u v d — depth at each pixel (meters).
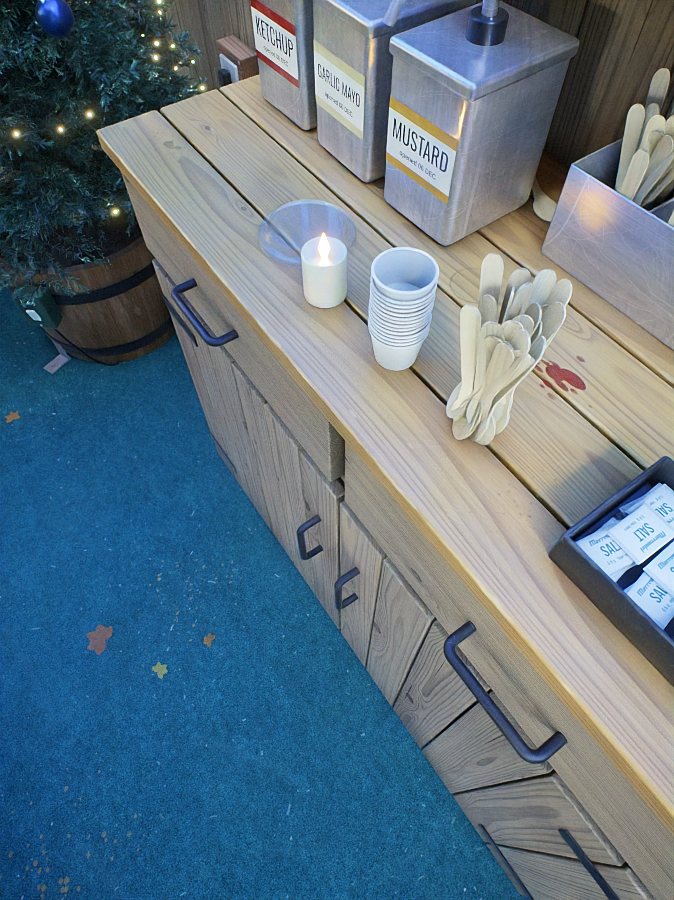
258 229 0.745
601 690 0.452
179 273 0.896
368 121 0.716
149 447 1.664
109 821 1.190
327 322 0.659
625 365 0.622
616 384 0.609
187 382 1.786
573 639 0.473
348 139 0.764
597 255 0.648
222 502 1.569
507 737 0.523
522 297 0.447
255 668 1.344
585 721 0.454
